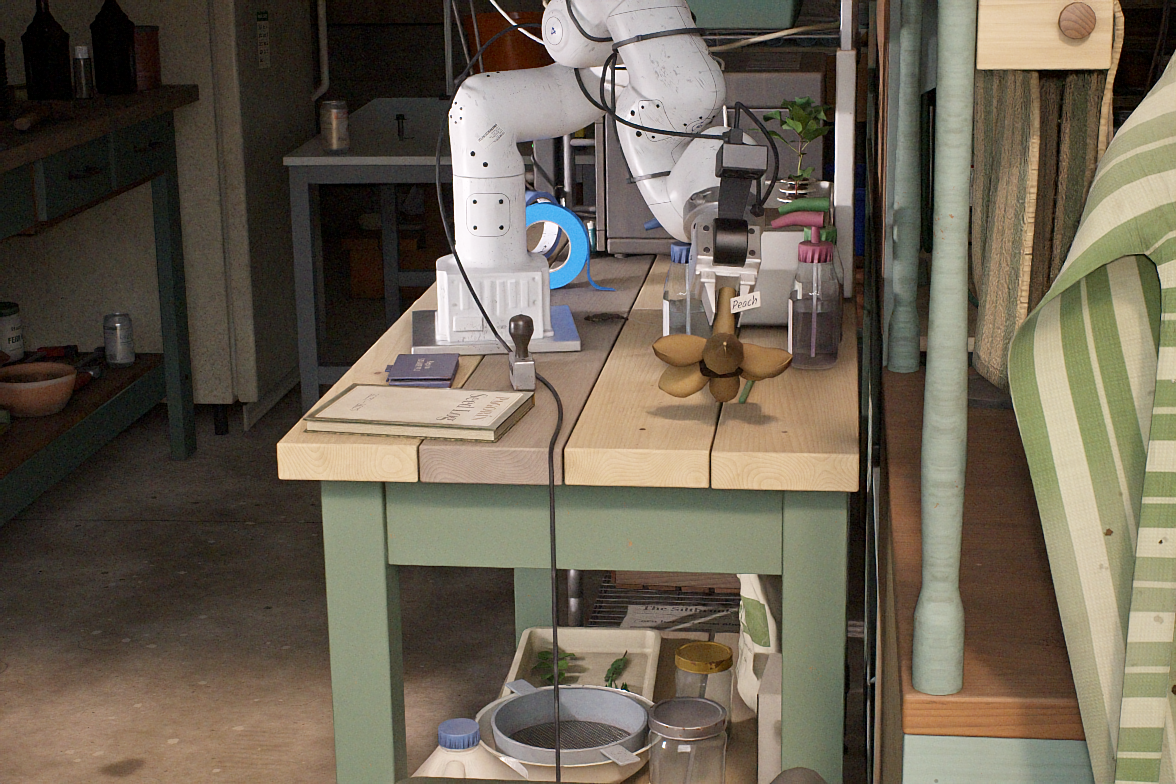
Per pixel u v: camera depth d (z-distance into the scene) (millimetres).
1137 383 1148
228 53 4840
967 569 1566
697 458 1824
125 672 3621
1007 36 1226
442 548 1930
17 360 4795
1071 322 1146
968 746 1342
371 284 6711
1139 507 1163
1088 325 1148
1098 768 1197
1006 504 1721
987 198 1557
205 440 5084
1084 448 1163
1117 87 7038
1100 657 1187
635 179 1970
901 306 2156
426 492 1917
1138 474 1159
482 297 2188
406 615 3874
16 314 4787
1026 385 1155
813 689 1908
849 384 2044
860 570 4080
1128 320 1143
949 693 1333
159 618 3879
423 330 2255
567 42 2024
